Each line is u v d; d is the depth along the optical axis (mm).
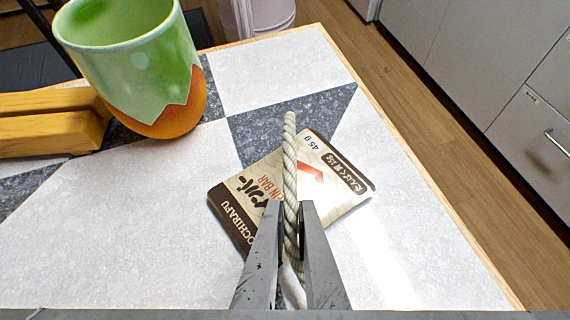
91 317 55
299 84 317
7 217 242
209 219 236
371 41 1883
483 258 216
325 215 222
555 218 1213
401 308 198
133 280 213
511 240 1174
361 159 263
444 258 215
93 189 254
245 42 363
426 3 1438
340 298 88
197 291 207
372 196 243
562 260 1127
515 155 1223
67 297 208
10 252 226
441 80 1495
